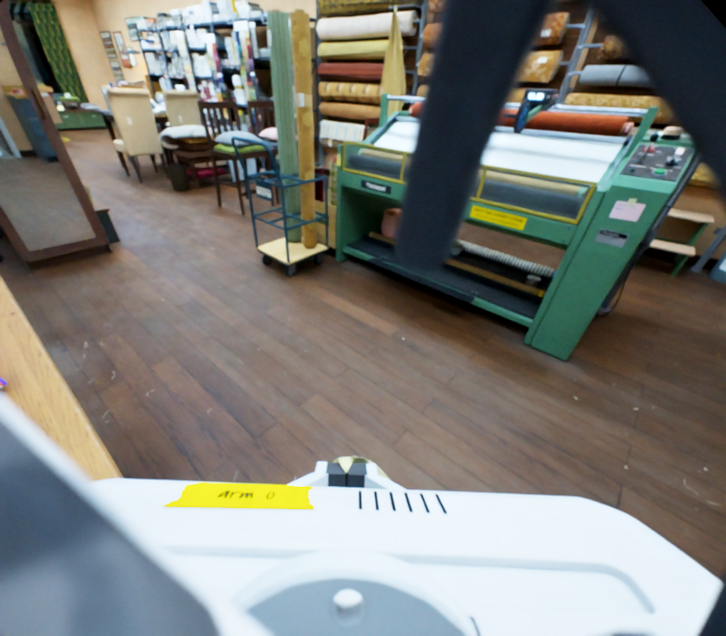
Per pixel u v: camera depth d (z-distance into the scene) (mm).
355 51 3961
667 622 69
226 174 4724
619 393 1706
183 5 5883
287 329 2043
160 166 5505
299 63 1916
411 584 61
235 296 2328
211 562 84
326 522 99
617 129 1817
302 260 2547
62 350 1821
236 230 3329
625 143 1729
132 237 3100
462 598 76
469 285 2260
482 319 2204
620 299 2479
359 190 2359
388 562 65
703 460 1414
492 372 1798
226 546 87
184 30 5416
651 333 2141
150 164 5595
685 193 2835
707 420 1587
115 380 1657
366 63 4000
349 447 1400
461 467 1344
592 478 1327
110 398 1565
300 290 2423
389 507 109
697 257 2950
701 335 2142
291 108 2169
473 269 2346
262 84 5459
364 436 1446
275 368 1765
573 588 81
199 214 3677
